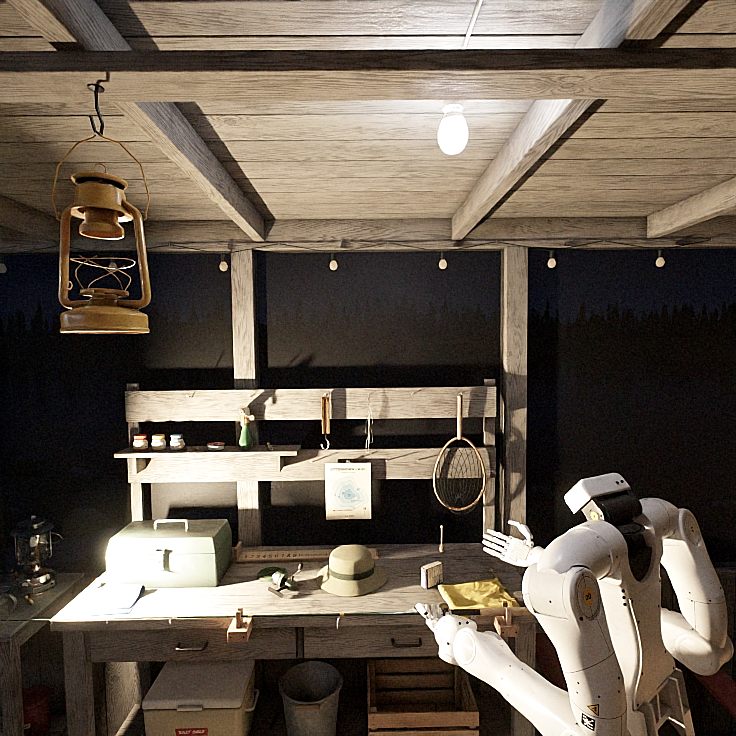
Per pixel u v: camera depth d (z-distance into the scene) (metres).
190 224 2.014
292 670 1.948
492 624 1.587
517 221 2.029
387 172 1.478
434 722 1.732
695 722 2.172
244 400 2.018
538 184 1.607
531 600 0.865
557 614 0.831
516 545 1.507
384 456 2.039
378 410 2.027
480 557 1.963
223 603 1.635
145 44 0.840
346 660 2.135
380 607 1.599
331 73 0.722
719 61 0.721
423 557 1.971
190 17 0.772
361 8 0.756
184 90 0.766
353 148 1.294
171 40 0.830
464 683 1.937
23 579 1.883
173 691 1.786
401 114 1.107
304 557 1.953
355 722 1.956
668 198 1.782
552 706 0.887
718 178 1.569
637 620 0.941
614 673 0.795
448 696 2.031
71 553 5.577
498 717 1.974
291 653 1.585
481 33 0.820
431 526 5.911
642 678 0.935
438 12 0.767
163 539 1.742
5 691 1.668
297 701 1.765
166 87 0.756
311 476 2.040
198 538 1.744
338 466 2.010
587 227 2.034
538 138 1.035
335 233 2.023
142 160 1.362
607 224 2.034
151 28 0.798
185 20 0.779
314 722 1.775
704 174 1.529
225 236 2.019
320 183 1.572
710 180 1.587
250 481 2.082
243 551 2.046
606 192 1.702
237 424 2.067
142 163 1.384
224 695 1.762
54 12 0.636
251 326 2.042
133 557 1.734
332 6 0.751
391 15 0.773
